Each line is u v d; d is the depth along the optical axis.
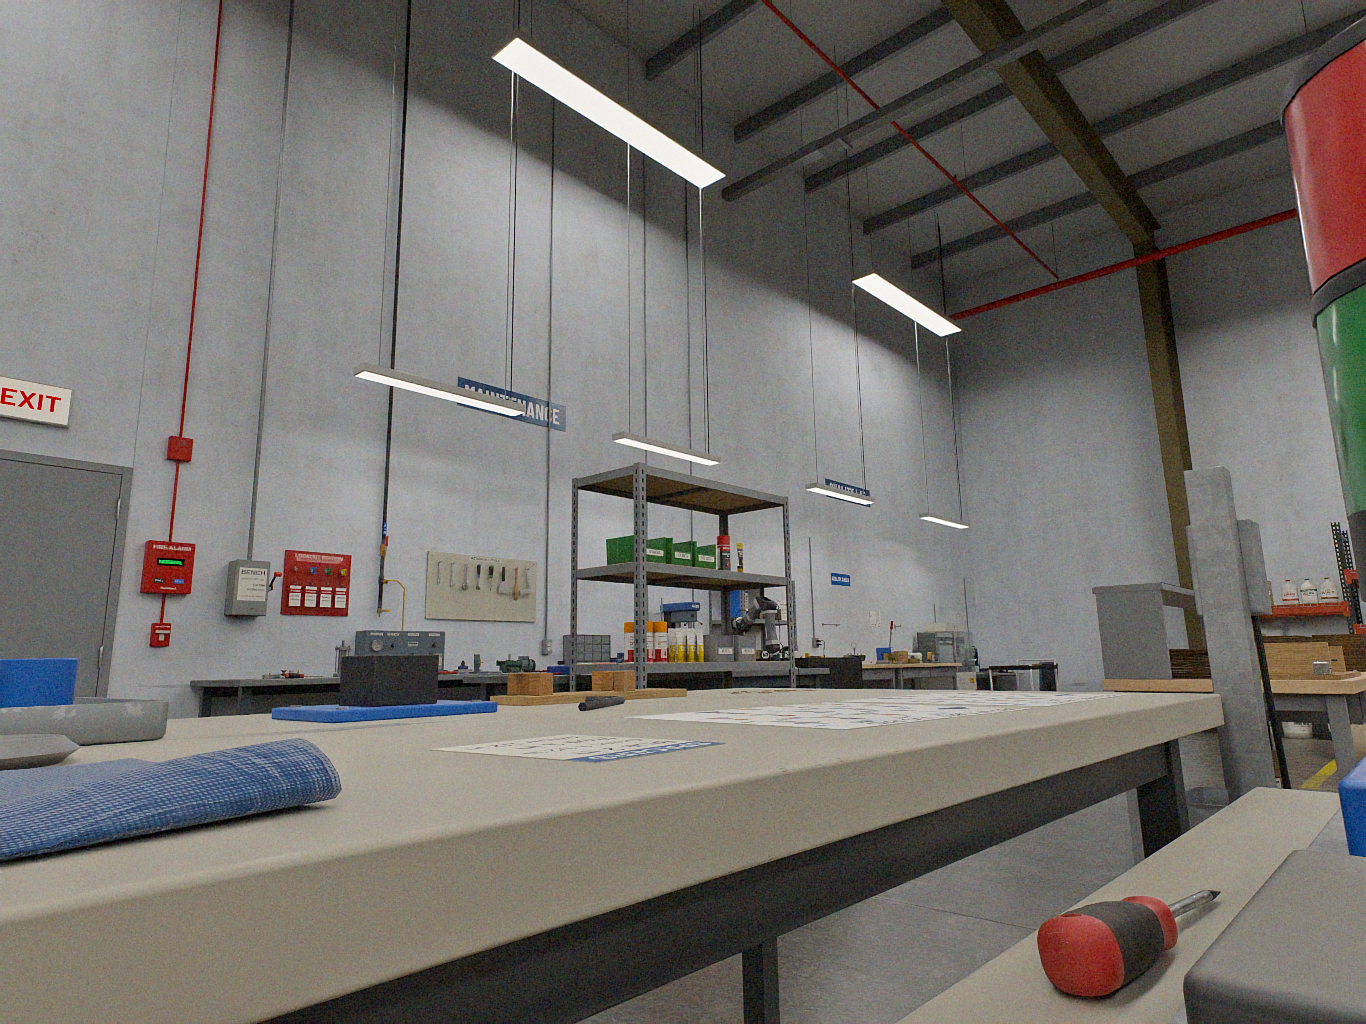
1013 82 8.303
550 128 7.713
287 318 5.631
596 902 0.259
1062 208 11.723
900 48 8.510
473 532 6.482
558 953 0.300
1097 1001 0.354
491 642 6.466
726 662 3.804
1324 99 0.201
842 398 11.036
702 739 0.470
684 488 4.047
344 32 6.262
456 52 7.021
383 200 6.303
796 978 2.526
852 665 5.840
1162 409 11.179
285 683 4.569
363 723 0.665
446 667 6.149
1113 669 3.241
